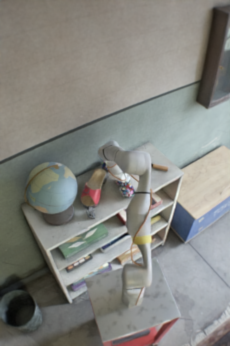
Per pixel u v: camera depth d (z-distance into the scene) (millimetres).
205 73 1692
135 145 1820
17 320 1959
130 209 1026
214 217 2383
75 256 1646
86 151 1591
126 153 1044
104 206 1539
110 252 1965
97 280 1297
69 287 2074
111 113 1507
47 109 1253
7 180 1385
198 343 1838
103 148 1333
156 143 1945
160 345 1848
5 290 2043
